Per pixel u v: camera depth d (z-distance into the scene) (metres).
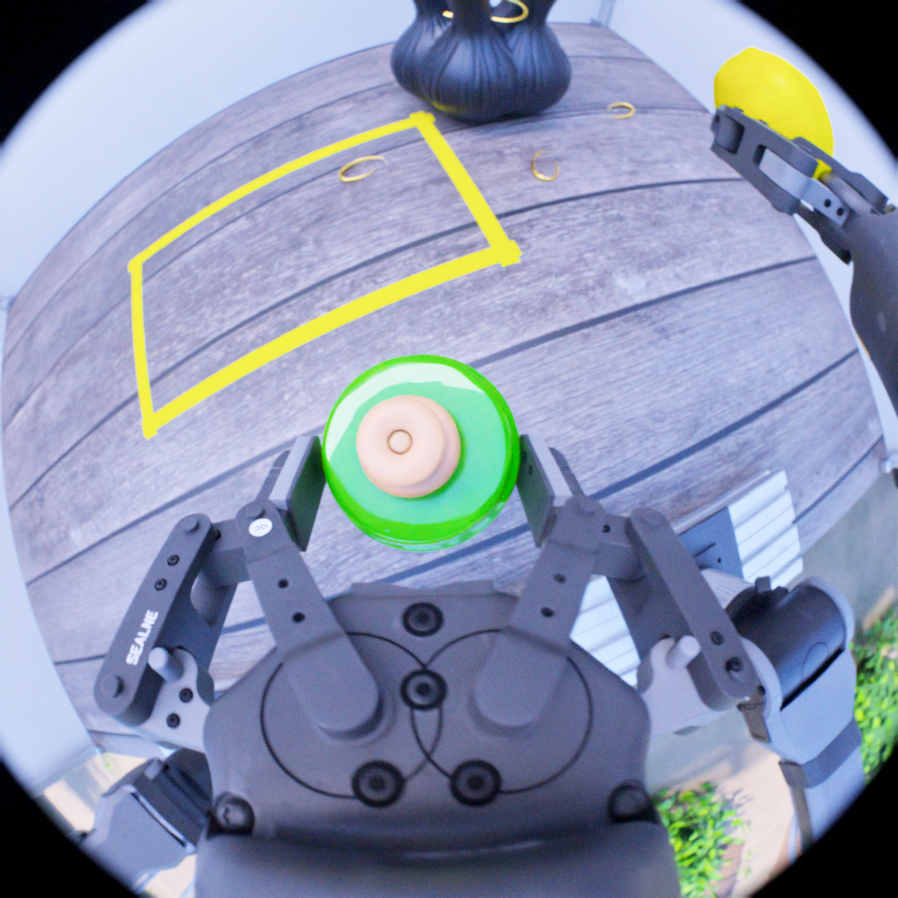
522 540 0.327
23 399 0.382
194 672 0.058
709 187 0.337
